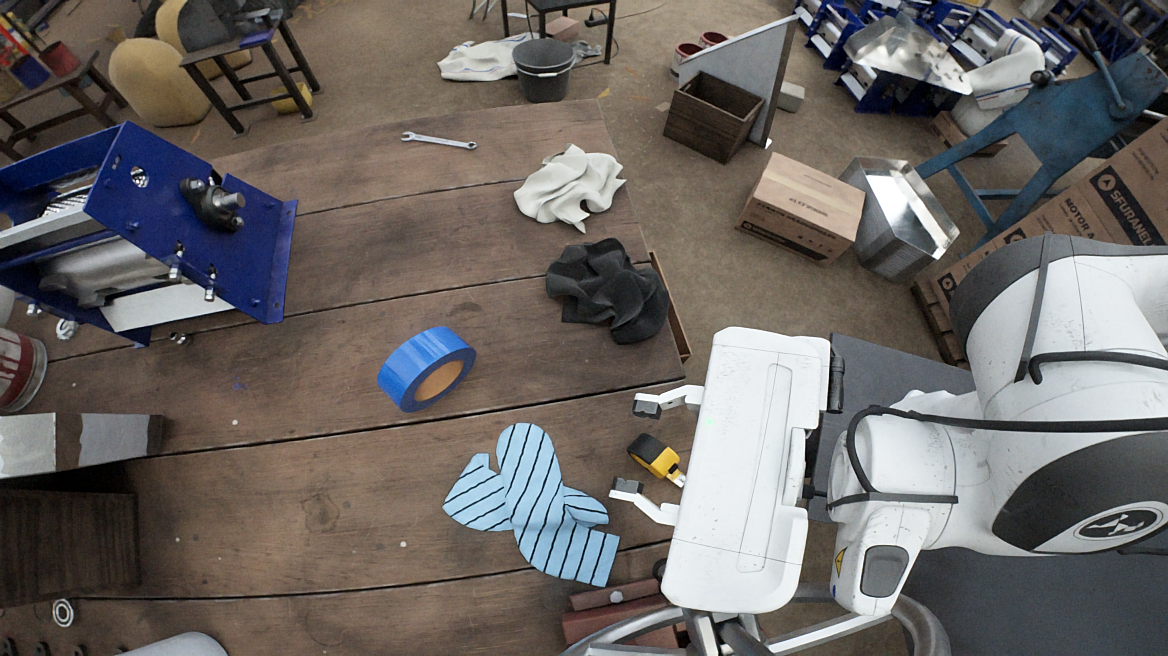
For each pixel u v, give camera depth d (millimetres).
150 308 528
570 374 663
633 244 766
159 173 415
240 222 561
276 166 773
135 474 516
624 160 1946
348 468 573
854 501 211
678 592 224
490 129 850
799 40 2601
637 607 500
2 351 464
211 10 1280
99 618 414
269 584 490
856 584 195
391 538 542
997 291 197
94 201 317
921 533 195
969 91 1964
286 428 583
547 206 749
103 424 388
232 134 1850
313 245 708
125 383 569
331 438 586
